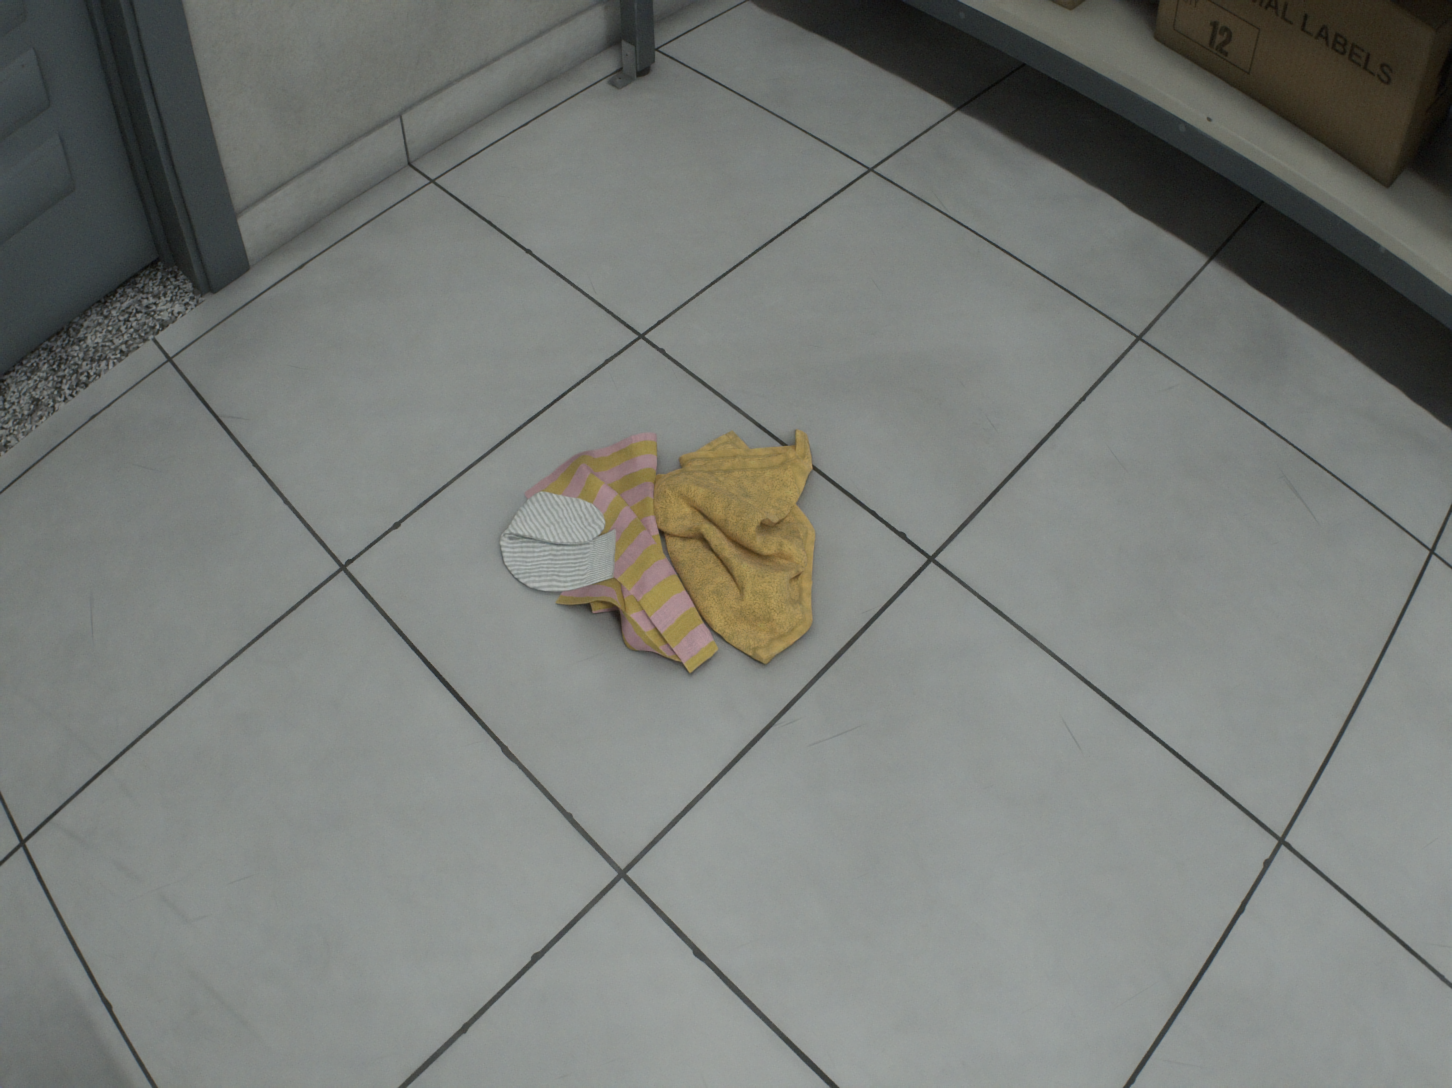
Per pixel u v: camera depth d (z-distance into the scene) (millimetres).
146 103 1177
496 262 1399
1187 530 1161
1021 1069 858
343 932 923
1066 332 1327
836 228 1431
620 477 1185
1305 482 1199
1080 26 1332
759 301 1353
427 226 1443
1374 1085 826
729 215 1446
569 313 1343
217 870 950
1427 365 1315
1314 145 1207
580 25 1621
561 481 1193
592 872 958
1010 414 1251
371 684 1060
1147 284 1380
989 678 1063
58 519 1176
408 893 944
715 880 954
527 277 1381
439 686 1060
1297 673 1060
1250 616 1099
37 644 1081
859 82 1629
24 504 1189
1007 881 950
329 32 1323
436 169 1515
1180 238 1436
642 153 1525
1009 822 981
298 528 1165
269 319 1350
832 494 1187
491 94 1567
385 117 1461
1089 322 1338
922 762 1015
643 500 1151
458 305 1355
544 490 1189
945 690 1056
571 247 1412
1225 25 1230
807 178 1491
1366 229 1138
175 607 1109
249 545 1153
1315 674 1059
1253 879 942
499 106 1590
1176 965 902
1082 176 1506
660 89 1617
